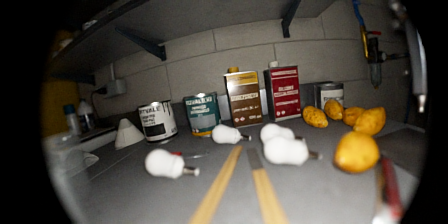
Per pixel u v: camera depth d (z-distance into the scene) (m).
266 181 0.154
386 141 0.156
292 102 0.397
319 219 0.090
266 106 0.516
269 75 0.379
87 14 0.414
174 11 0.295
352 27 0.436
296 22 0.457
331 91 0.370
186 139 0.368
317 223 0.087
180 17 0.332
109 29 0.267
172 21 0.342
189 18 0.349
